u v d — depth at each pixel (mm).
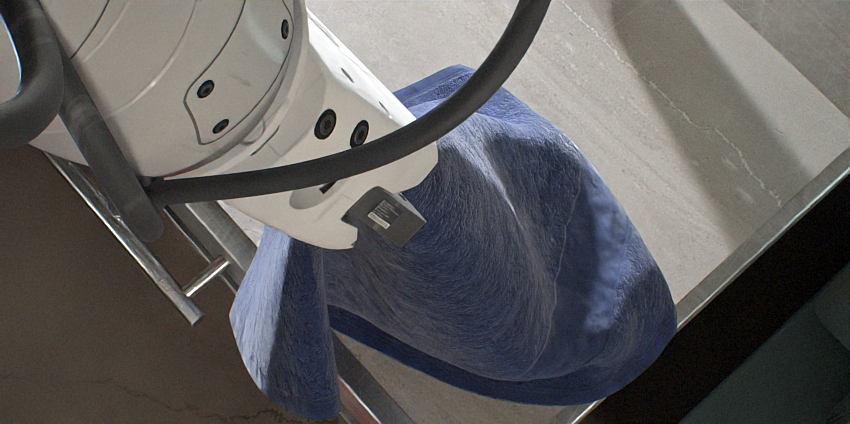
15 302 1587
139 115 288
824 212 1626
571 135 739
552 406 694
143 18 261
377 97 377
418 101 738
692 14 762
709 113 744
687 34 758
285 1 324
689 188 730
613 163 735
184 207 747
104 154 243
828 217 1624
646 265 701
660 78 750
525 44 286
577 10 763
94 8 245
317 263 519
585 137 739
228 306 1586
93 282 1595
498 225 599
